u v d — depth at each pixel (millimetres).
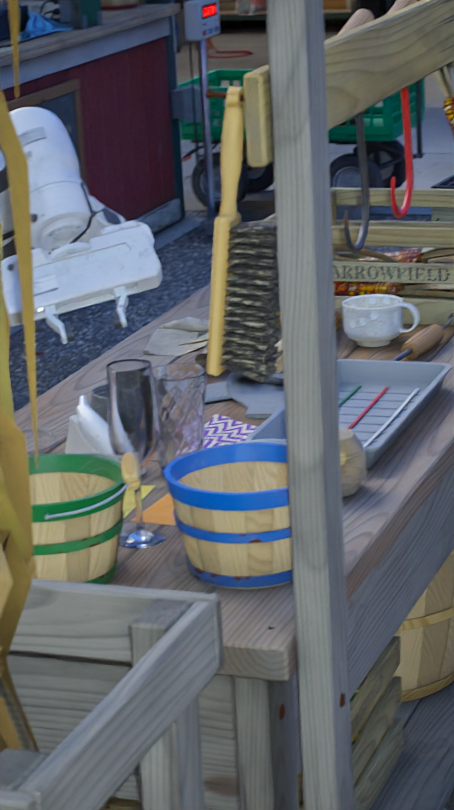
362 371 3002
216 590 2250
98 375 3135
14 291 2473
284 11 1923
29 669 2235
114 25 7759
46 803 1520
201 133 8762
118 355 3244
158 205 8451
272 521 2211
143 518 2490
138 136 8214
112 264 2488
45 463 2359
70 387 3078
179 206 8623
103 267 2486
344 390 2968
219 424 2825
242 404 2928
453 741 3296
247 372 2119
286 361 2024
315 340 2008
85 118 7717
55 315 2473
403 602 2674
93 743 1598
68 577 2236
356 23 2423
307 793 2157
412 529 2701
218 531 2218
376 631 2556
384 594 2583
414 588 2726
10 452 1708
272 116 1958
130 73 8106
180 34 15081
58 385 3092
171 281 7623
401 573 2658
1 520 1728
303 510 2064
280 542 2225
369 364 2997
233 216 2090
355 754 2990
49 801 1525
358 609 2473
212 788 2198
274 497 2195
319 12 1963
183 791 1850
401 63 2396
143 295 7410
